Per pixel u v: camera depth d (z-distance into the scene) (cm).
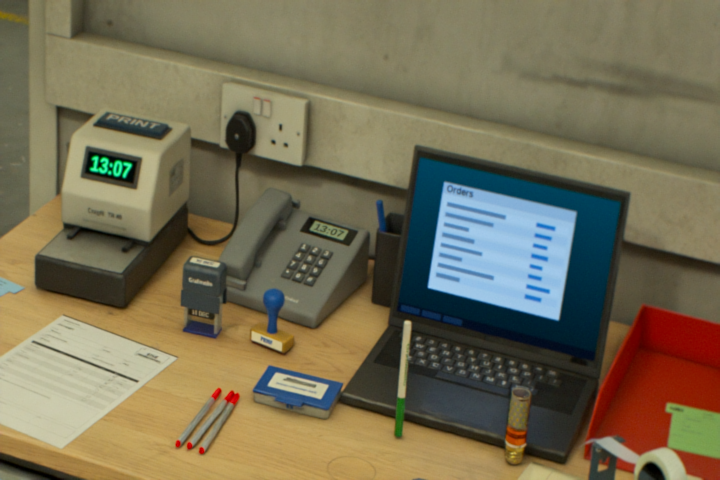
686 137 256.3
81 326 255.6
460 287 254.0
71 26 287.4
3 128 547.9
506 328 252.2
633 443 236.1
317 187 283.9
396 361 248.8
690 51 251.9
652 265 265.0
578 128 262.6
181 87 282.4
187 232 283.2
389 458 229.6
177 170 273.1
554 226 248.4
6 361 245.2
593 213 246.3
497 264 251.8
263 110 274.5
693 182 253.1
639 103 257.5
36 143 302.1
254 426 234.4
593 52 257.8
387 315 265.2
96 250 264.8
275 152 276.5
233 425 234.3
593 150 260.0
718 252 255.0
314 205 285.2
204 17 282.1
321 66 276.5
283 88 275.0
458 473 227.5
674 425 240.8
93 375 243.3
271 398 238.6
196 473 223.4
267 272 266.4
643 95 256.9
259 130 276.4
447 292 254.8
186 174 278.0
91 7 290.0
